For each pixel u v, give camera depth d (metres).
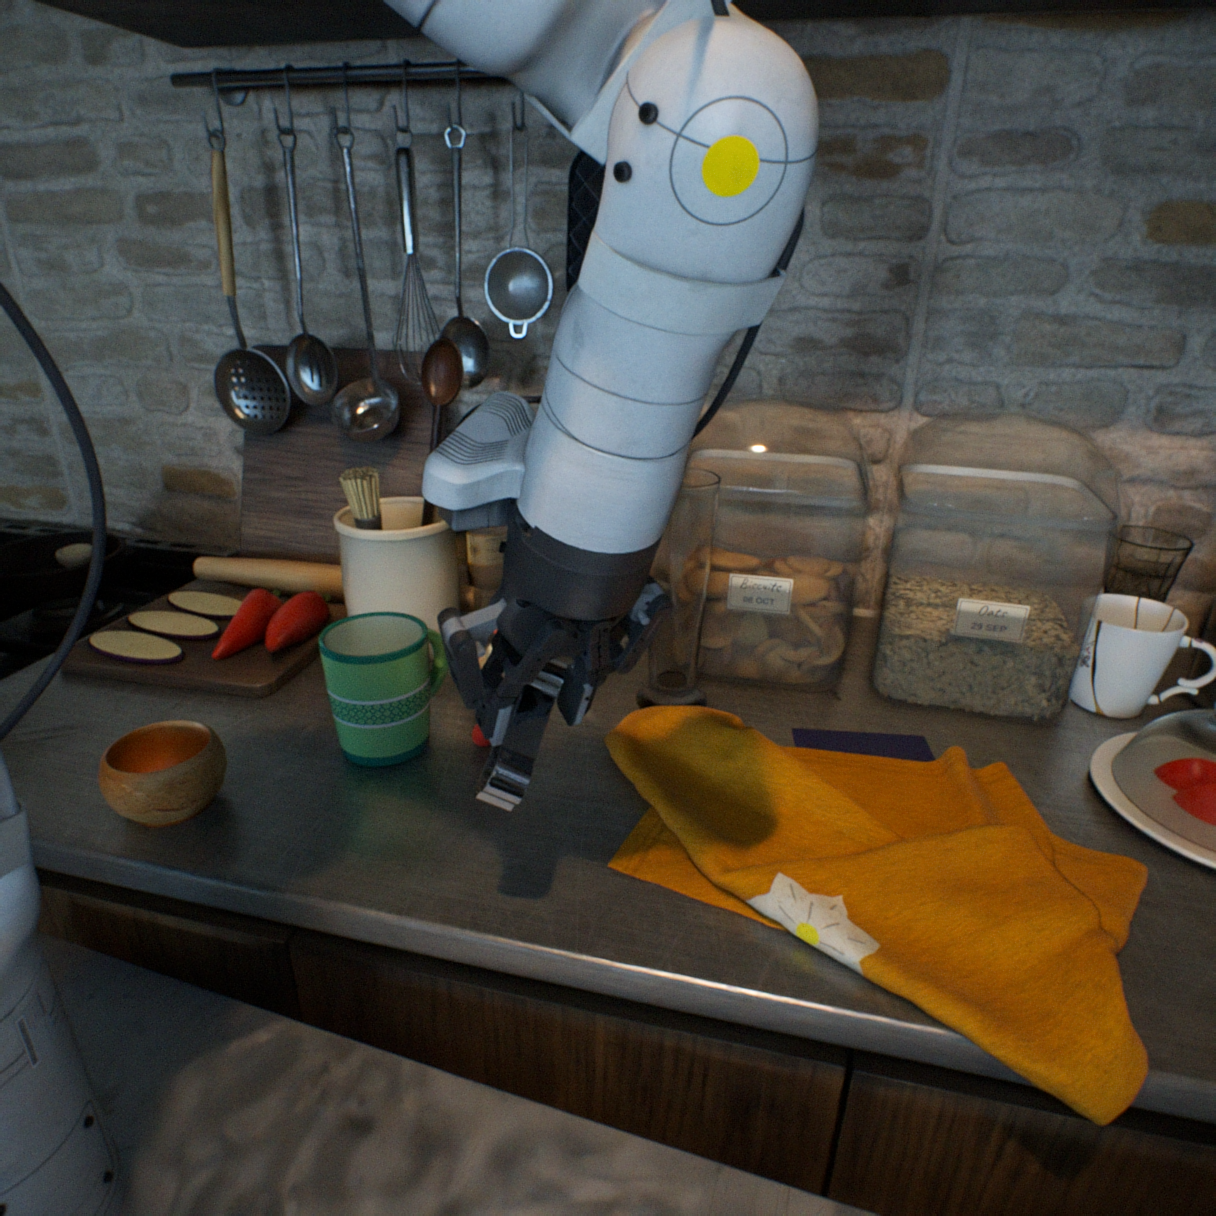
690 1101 0.565
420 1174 0.458
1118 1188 0.503
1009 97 0.775
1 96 1.019
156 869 0.577
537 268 0.949
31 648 0.919
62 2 0.758
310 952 0.601
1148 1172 0.492
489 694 0.452
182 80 0.900
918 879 0.550
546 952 0.515
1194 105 0.746
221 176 0.909
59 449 1.218
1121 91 0.757
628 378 0.316
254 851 0.593
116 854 0.587
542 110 0.287
